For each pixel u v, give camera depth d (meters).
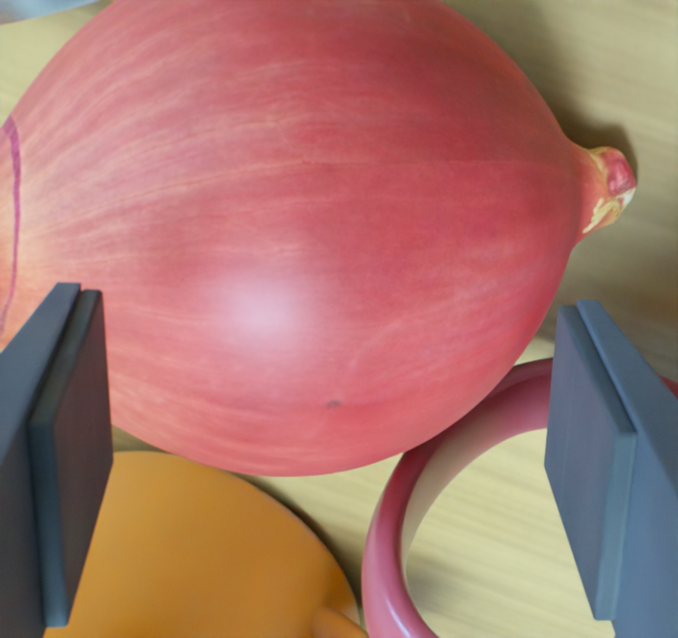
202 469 0.291
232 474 0.293
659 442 0.118
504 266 0.184
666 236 0.228
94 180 0.169
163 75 0.169
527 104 0.191
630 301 0.238
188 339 0.172
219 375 0.175
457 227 0.176
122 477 0.289
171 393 0.178
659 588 0.114
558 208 0.194
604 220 0.218
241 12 0.172
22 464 0.113
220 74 0.168
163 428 0.186
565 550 0.281
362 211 0.169
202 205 0.166
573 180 0.202
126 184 0.167
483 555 0.290
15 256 0.174
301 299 0.170
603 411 0.126
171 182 0.166
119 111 0.169
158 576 0.270
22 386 0.118
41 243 0.172
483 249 0.180
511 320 0.190
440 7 0.189
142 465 0.291
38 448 0.115
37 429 0.114
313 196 0.166
